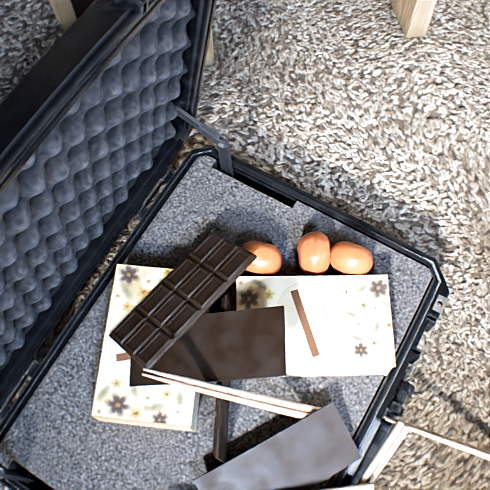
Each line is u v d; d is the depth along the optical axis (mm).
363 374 674
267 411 659
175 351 625
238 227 751
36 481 694
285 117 923
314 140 905
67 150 481
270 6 1020
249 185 813
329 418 633
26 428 651
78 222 619
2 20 1021
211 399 665
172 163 891
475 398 745
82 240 665
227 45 984
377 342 652
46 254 561
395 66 964
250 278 683
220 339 615
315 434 629
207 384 584
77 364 681
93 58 388
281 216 756
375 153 895
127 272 684
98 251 716
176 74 622
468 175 879
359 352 647
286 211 759
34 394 667
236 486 609
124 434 649
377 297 674
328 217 755
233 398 595
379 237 748
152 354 612
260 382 672
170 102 702
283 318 604
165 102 637
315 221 753
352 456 633
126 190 720
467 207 858
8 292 537
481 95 941
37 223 514
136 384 622
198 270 665
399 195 866
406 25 973
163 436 648
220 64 967
